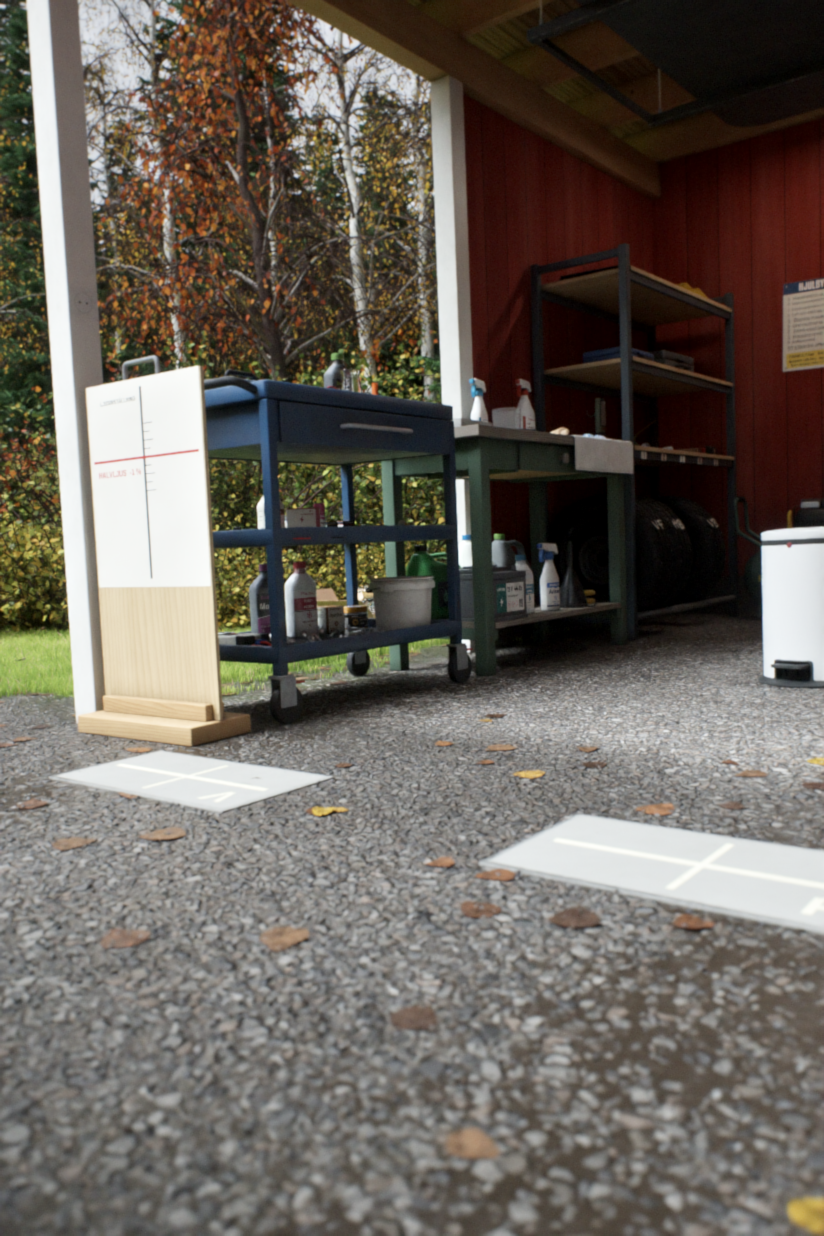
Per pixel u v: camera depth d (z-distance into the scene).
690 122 5.043
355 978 1.022
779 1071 0.814
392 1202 0.672
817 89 3.320
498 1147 0.728
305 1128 0.762
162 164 10.361
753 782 1.744
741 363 5.041
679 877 1.268
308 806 1.706
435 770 1.935
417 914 1.185
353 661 3.336
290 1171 0.710
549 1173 0.696
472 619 3.330
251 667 3.397
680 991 0.963
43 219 2.530
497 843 1.455
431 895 1.252
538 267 4.256
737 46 3.001
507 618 3.334
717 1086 0.796
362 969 1.043
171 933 1.160
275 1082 0.829
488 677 3.206
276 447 2.460
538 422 4.316
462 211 3.824
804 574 2.738
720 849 1.372
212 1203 0.679
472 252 3.971
